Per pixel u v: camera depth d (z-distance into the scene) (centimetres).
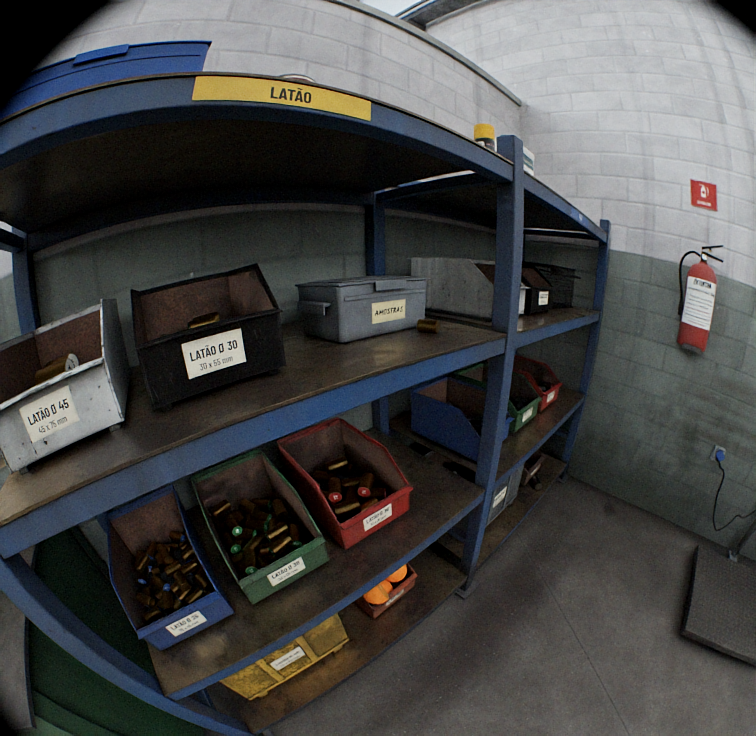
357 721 70.3
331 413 43.9
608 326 146.0
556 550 139.3
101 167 20.5
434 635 103.8
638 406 146.3
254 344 41.4
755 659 44.6
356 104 27.1
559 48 79.3
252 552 59.3
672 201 92.4
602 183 114.8
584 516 158.6
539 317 99.3
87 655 18.7
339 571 66.9
